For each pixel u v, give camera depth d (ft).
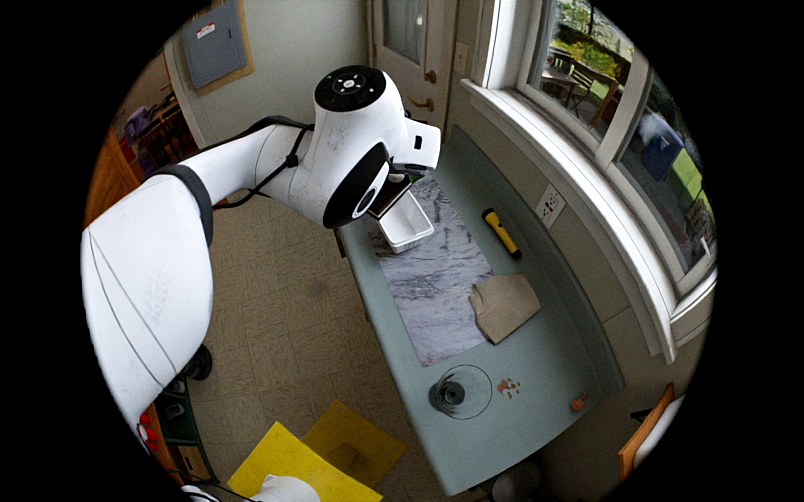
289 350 4.651
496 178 2.484
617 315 1.453
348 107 0.677
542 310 2.017
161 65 6.332
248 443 3.558
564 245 1.925
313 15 3.377
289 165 0.767
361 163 0.820
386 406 4.183
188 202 0.402
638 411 1.118
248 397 4.081
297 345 4.711
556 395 1.636
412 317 2.006
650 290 1.021
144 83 6.264
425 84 3.153
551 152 1.575
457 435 1.544
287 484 1.354
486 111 2.199
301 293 5.264
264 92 4.529
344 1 3.298
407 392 1.719
